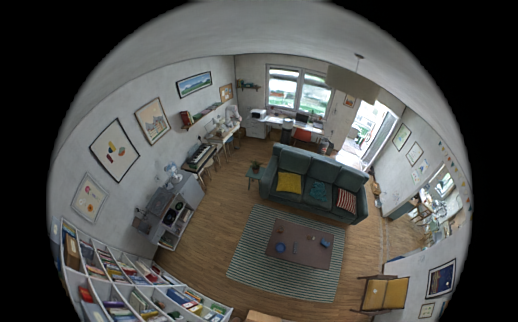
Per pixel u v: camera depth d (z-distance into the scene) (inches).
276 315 60.89
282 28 10.13
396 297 34.76
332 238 68.69
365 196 76.12
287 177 84.46
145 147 50.34
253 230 89.17
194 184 84.06
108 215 35.58
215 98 87.90
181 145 77.98
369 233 85.62
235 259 79.16
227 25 7.72
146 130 45.96
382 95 54.34
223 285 70.52
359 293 62.42
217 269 75.60
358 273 70.51
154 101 40.77
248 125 129.18
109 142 26.87
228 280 72.34
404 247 74.07
